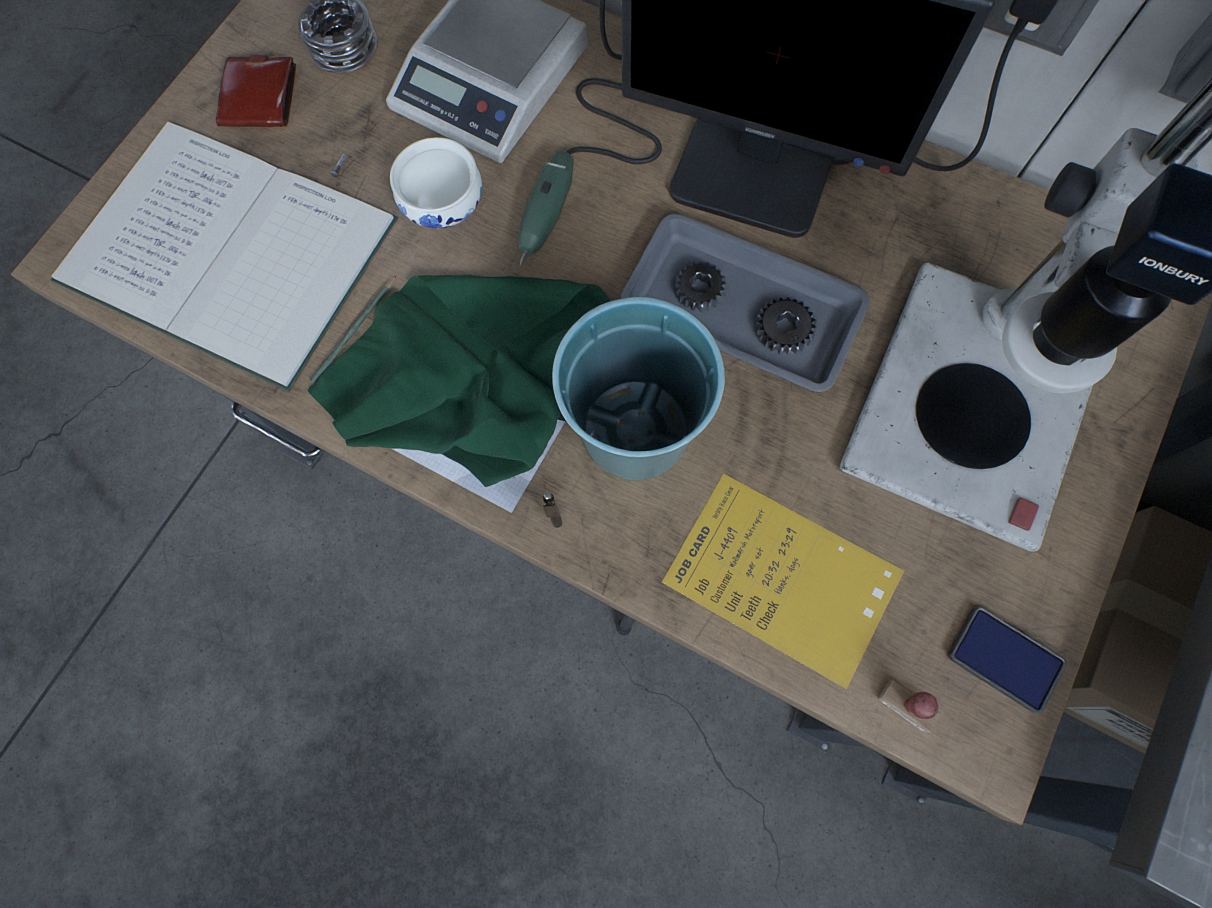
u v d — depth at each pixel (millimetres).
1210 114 601
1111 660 1166
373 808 1524
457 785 1532
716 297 964
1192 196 541
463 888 1479
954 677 841
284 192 1031
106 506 1719
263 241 1009
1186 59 762
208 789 1543
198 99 1092
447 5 1070
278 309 980
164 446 1756
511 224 1020
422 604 1637
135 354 1825
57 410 1789
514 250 1008
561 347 792
